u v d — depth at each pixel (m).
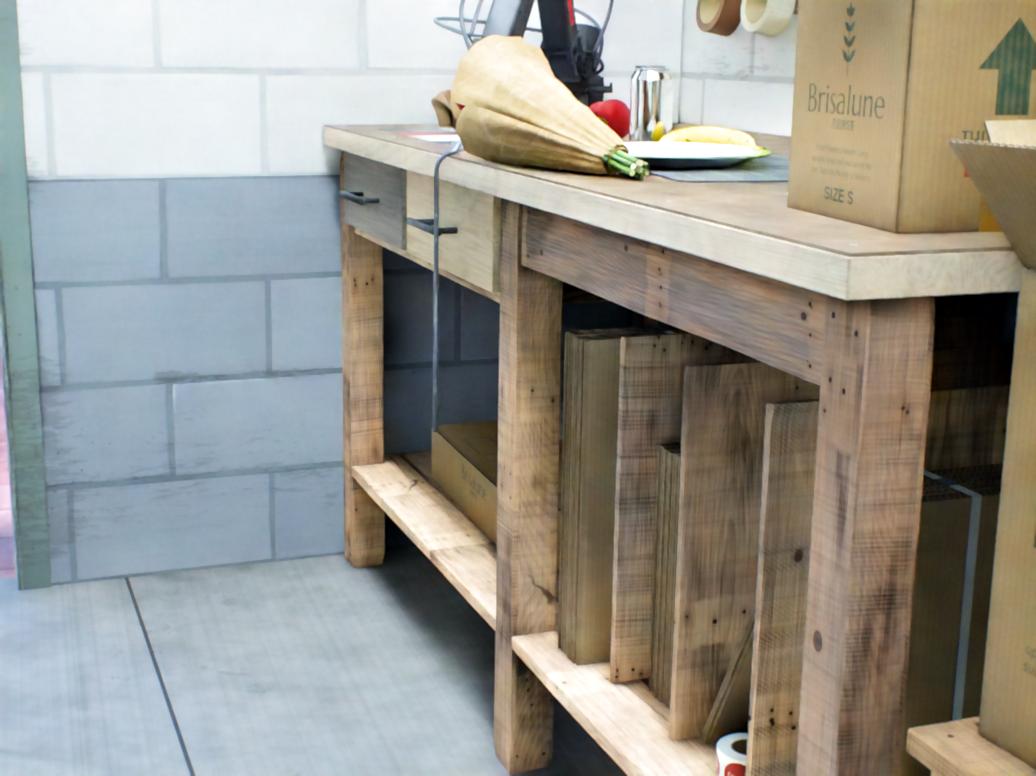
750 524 1.809
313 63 2.900
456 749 2.292
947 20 1.318
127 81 2.785
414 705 2.441
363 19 2.917
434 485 2.905
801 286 1.297
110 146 2.800
